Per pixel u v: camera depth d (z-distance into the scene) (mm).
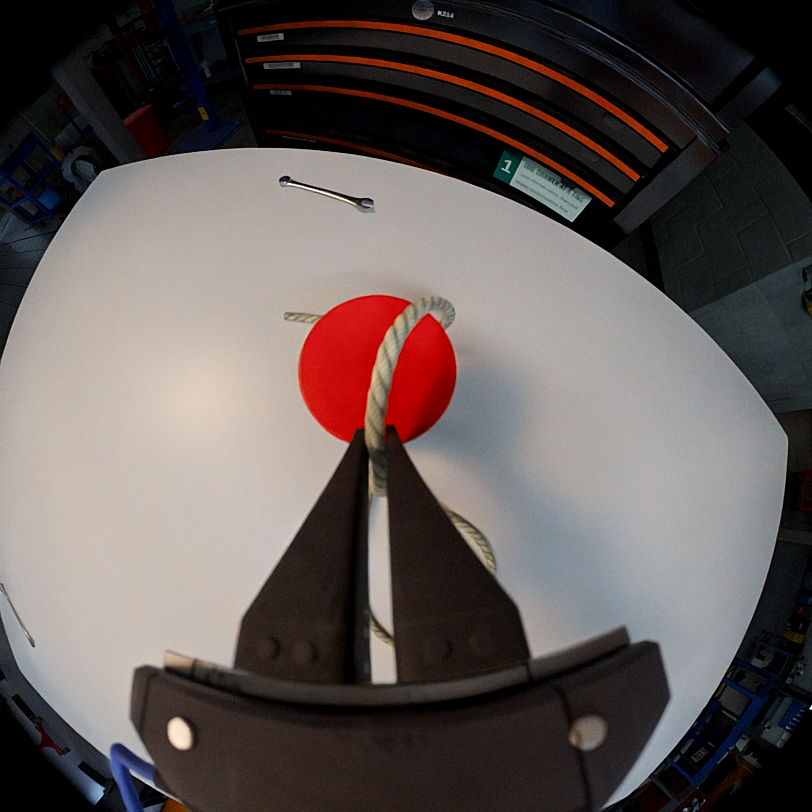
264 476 202
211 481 196
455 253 241
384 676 190
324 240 229
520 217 257
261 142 342
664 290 1126
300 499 203
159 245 211
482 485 219
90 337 190
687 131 94
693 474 249
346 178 241
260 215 226
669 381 257
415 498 74
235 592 186
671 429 250
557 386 236
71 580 150
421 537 63
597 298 255
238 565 190
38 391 169
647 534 232
